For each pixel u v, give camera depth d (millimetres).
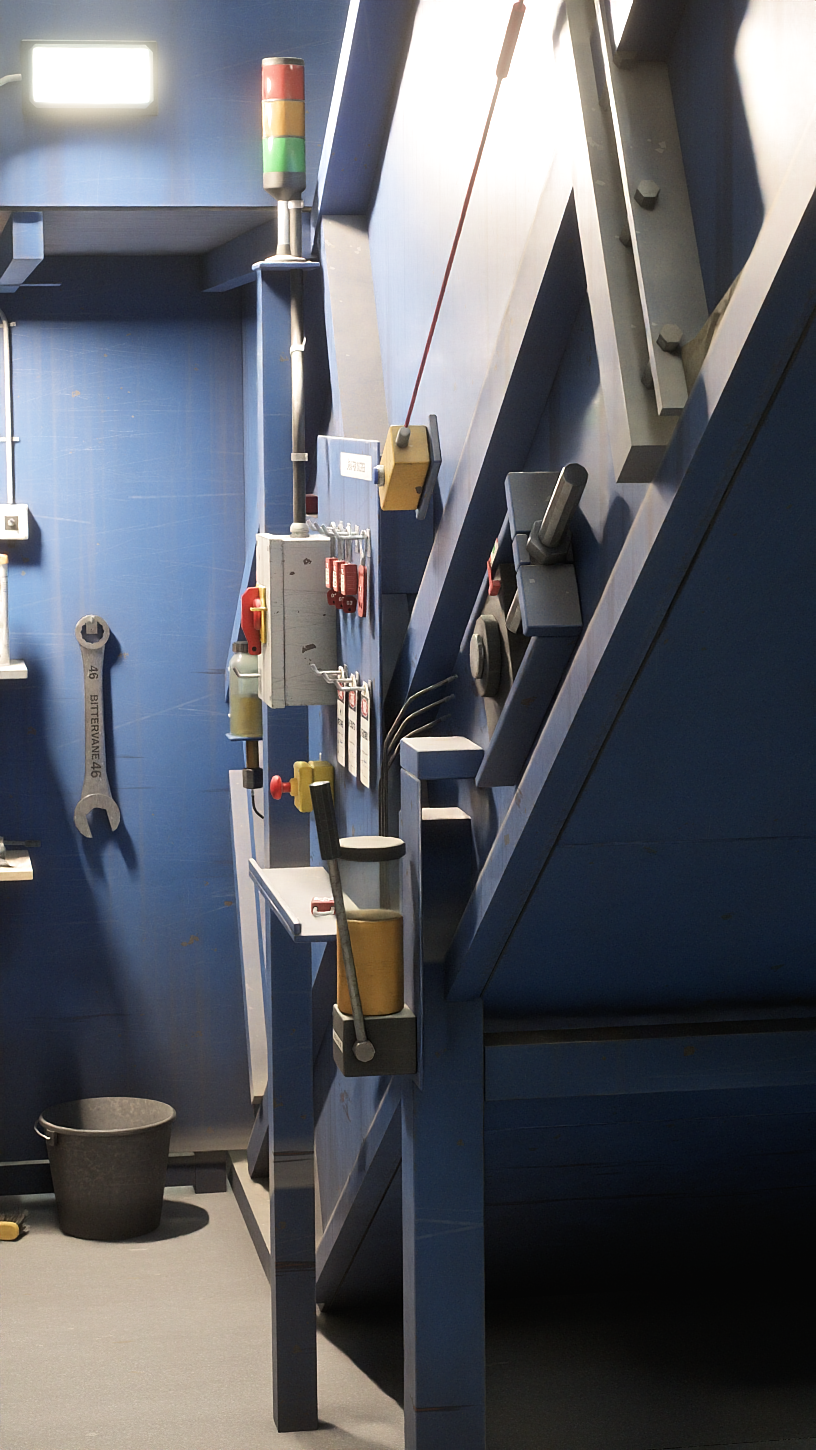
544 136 3260
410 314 4184
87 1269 5794
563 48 2836
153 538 6147
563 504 3051
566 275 3048
